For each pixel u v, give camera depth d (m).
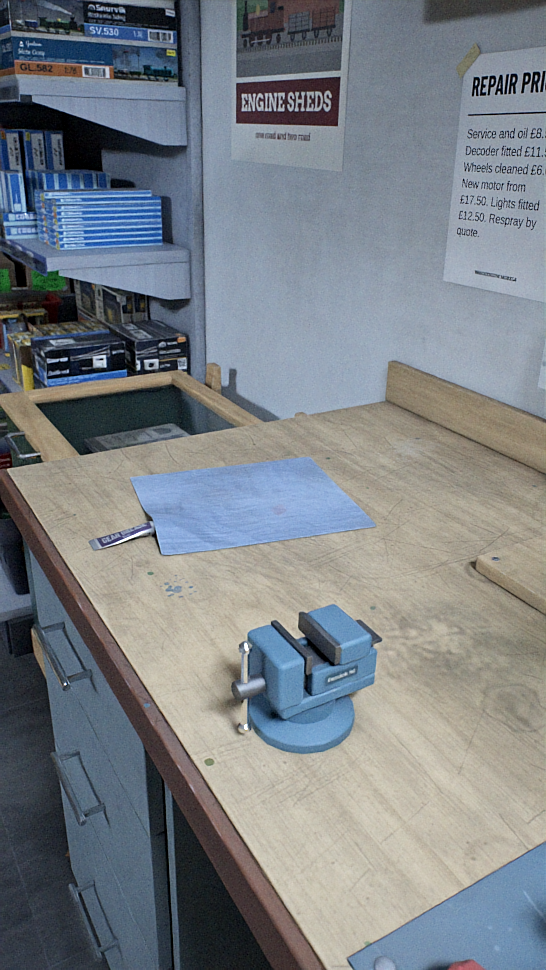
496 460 1.089
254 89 1.519
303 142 1.410
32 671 1.973
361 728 0.593
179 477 1.009
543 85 0.946
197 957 0.864
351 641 0.565
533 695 0.632
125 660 0.662
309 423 1.211
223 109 1.643
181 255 1.848
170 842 0.780
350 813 0.518
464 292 1.134
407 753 0.570
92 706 0.898
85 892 1.244
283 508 0.932
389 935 0.437
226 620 0.720
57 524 0.886
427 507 0.947
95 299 2.293
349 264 1.365
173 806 0.750
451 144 1.099
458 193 1.103
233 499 0.951
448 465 1.069
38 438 1.447
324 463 1.066
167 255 1.830
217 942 0.873
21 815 1.560
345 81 1.273
